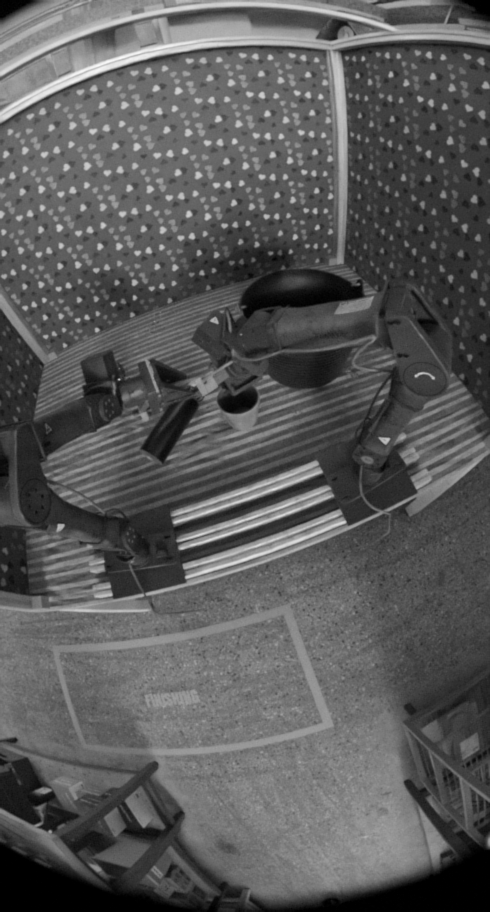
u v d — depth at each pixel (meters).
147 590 0.569
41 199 0.607
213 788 0.670
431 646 0.948
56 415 0.376
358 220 0.921
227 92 0.500
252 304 0.798
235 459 0.750
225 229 0.957
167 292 1.110
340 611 1.127
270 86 0.497
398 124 0.453
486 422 0.695
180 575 0.581
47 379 1.045
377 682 0.915
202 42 0.293
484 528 1.175
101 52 0.542
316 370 0.735
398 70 0.278
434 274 0.705
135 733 0.862
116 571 0.590
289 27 0.619
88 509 0.726
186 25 0.476
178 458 0.773
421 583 1.119
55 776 0.517
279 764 0.742
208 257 1.038
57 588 0.614
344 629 1.080
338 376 0.843
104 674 1.044
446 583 1.089
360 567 1.216
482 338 0.627
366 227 0.901
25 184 0.534
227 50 0.348
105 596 0.591
